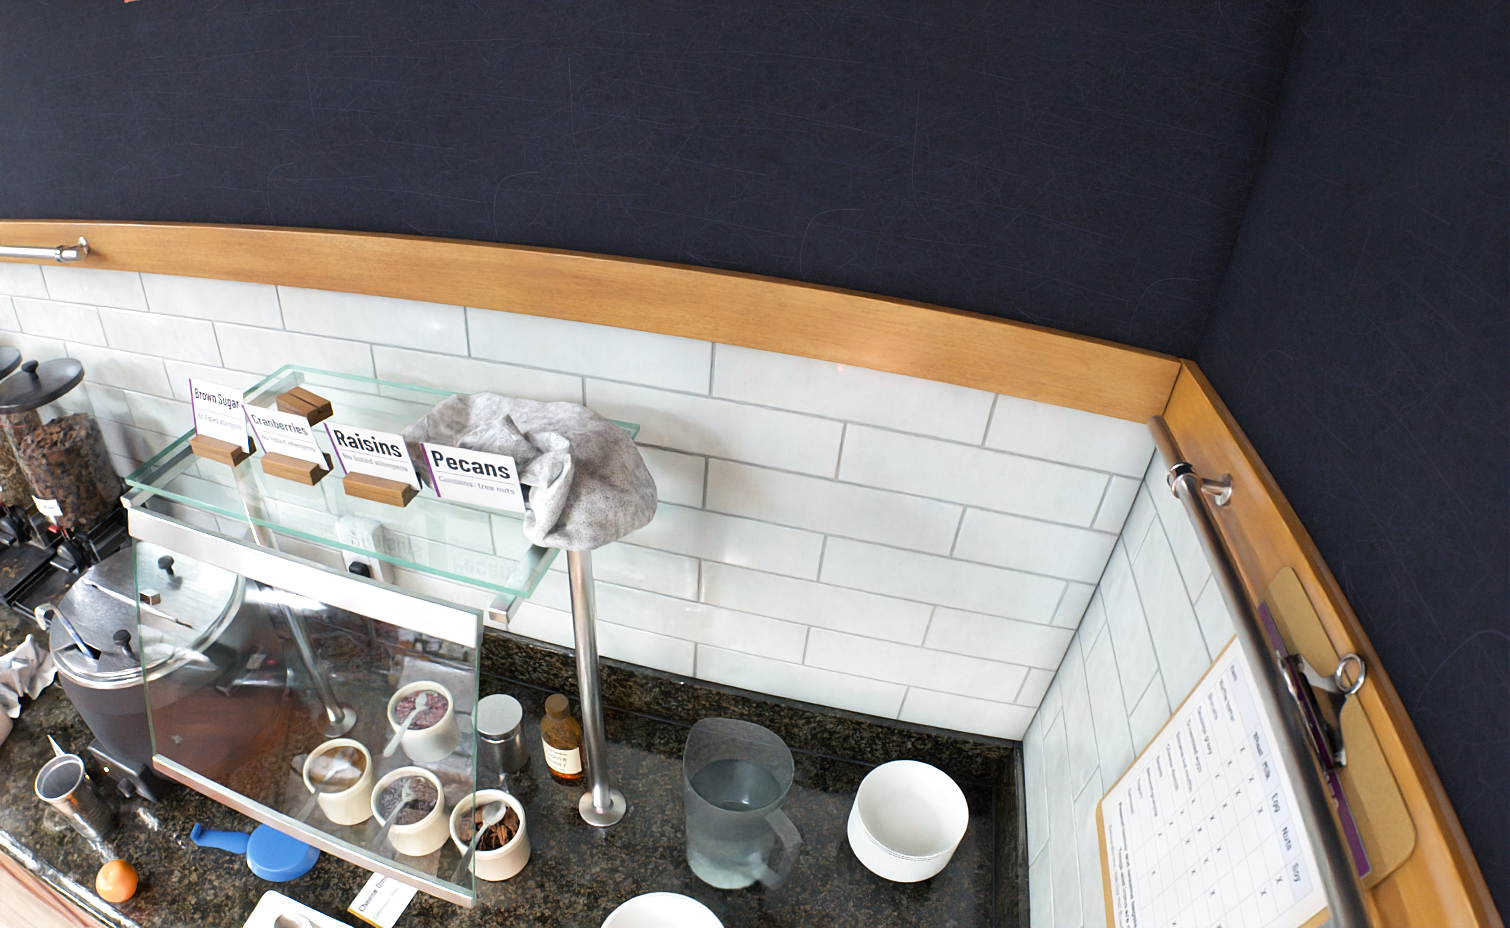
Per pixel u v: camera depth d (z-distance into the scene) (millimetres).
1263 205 584
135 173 829
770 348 785
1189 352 708
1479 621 285
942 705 1040
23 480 992
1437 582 322
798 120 671
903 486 858
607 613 1070
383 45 691
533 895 891
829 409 825
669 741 1127
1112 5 553
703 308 775
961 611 941
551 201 761
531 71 686
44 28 720
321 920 792
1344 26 442
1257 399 569
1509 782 241
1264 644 404
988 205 678
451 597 1130
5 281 986
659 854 966
